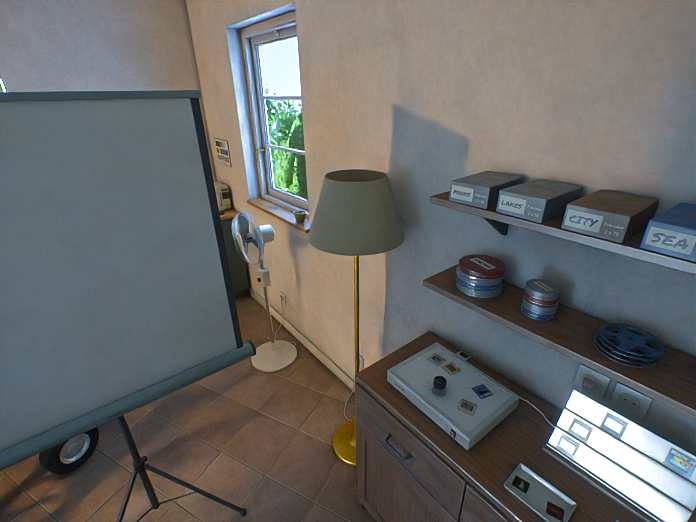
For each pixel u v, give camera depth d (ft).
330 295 7.389
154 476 6.066
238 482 5.951
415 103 4.360
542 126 3.307
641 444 3.014
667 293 2.917
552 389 3.979
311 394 7.664
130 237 3.759
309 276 7.901
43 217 3.259
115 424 7.038
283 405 7.405
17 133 2.974
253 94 8.392
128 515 5.509
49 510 5.592
